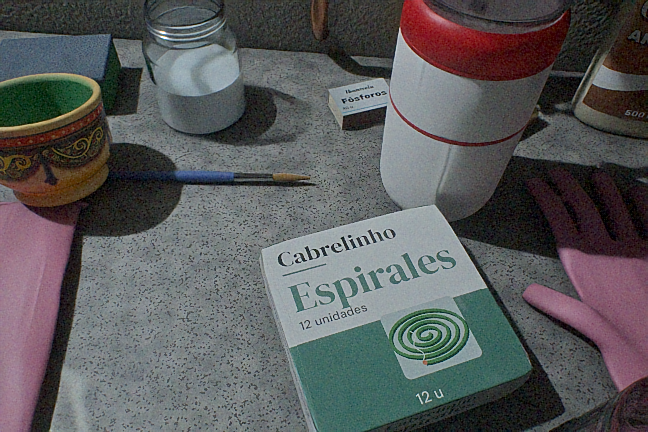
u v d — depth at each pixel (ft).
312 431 0.919
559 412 1.020
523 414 1.016
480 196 1.199
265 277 1.071
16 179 1.131
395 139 1.144
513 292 1.180
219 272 1.193
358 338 0.971
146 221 1.276
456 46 0.885
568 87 1.630
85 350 1.073
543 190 1.302
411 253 1.090
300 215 1.299
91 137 1.170
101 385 1.030
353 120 1.478
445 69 0.925
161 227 1.266
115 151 1.416
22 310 1.068
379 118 1.509
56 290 1.107
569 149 1.464
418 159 1.116
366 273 1.057
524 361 0.952
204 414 1.001
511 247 1.255
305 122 1.504
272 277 1.048
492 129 1.009
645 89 1.366
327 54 1.706
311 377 0.924
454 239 1.117
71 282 1.168
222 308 1.138
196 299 1.150
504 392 0.987
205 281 1.178
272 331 1.108
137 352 1.073
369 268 1.065
